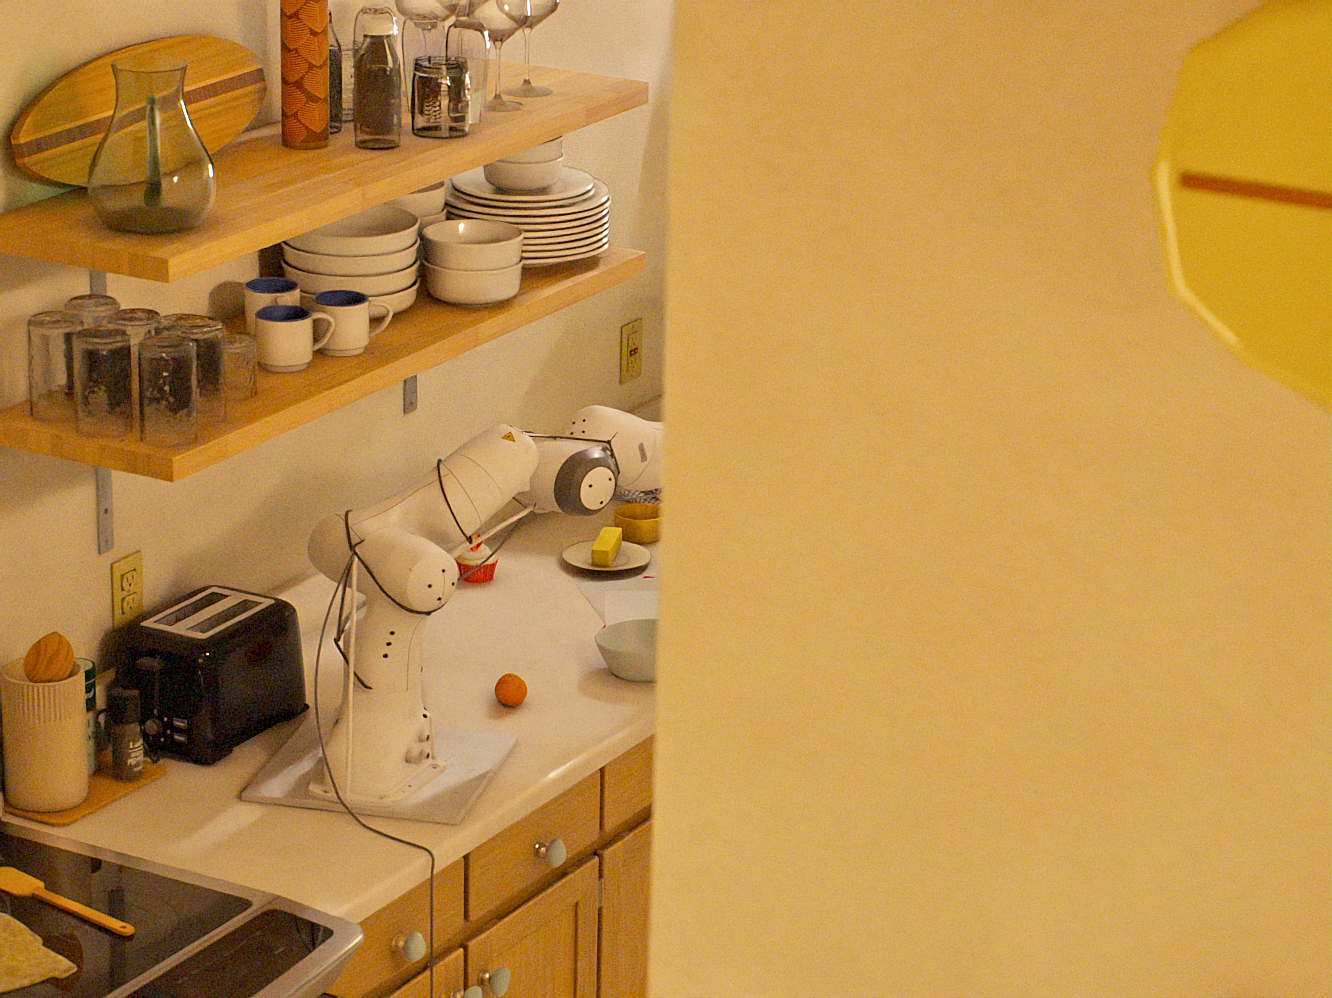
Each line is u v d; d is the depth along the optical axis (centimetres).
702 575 295.3
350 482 625.9
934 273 277.6
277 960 509.2
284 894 528.6
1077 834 286.0
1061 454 277.0
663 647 299.1
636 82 616.9
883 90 275.1
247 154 568.0
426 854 542.1
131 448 528.3
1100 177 268.9
